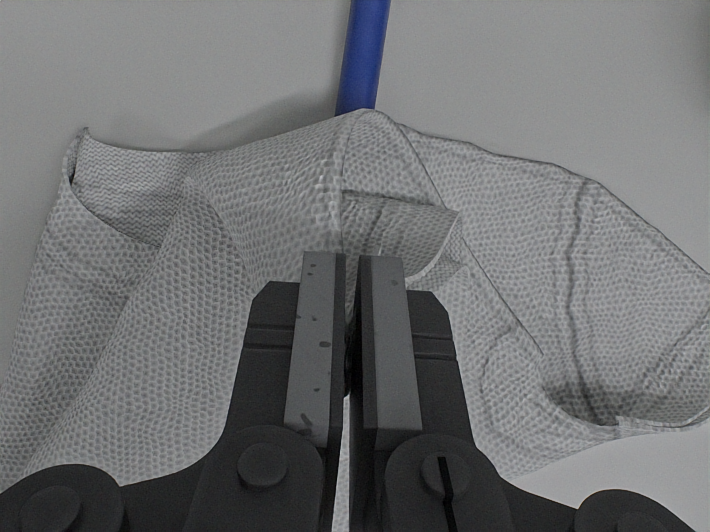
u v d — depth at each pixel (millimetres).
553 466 169
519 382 155
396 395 72
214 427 149
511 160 160
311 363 75
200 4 157
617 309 164
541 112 162
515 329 157
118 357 142
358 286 95
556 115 162
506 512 59
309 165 116
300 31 158
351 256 130
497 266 162
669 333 164
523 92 161
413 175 148
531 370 155
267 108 159
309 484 60
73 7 156
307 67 159
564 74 161
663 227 165
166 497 63
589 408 165
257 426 65
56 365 154
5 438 153
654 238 163
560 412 152
